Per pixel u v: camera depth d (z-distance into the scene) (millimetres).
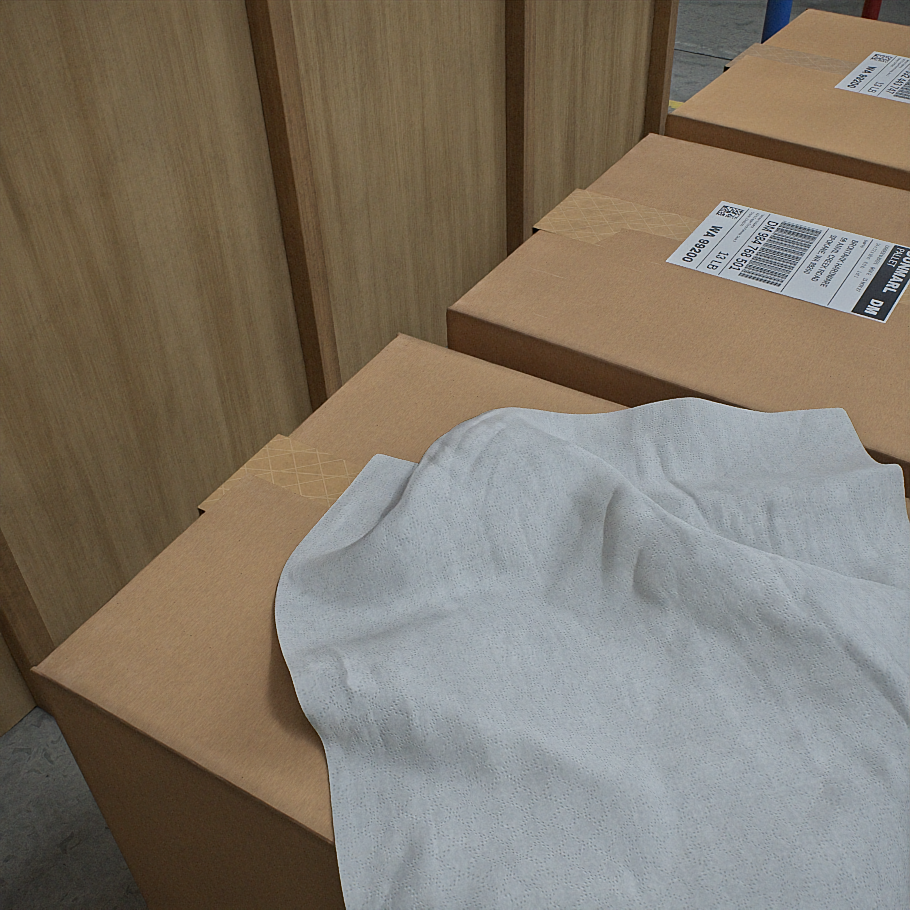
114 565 1400
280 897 492
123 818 555
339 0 1377
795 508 528
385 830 420
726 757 437
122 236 1214
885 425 597
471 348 714
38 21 1031
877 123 891
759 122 901
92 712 478
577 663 476
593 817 417
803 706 453
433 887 402
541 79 1887
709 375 638
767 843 407
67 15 1055
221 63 1246
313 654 467
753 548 480
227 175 1320
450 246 1828
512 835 417
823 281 710
